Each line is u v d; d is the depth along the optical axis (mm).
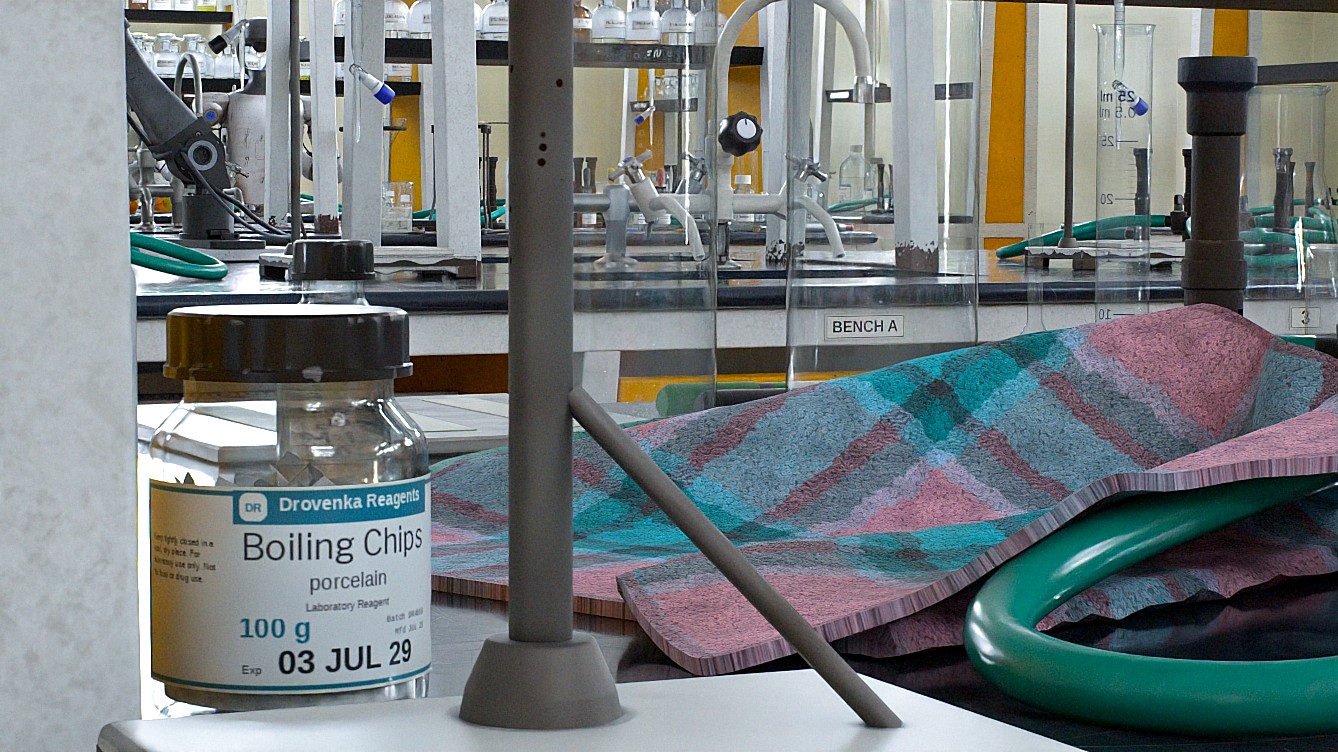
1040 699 567
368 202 3412
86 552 481
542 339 436
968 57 8964
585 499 840
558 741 423
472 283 2852
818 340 2860
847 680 435
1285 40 7321
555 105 434
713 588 662
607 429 438
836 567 682
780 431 850
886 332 2889
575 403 439
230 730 430
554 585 439
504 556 777
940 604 661
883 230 7889
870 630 635
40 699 478
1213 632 677
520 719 432
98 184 482
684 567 675
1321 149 7336
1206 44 7025
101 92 482
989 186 8027
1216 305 877
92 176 482
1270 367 826
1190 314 880
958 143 9034
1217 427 857
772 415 854
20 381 477
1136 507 658
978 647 588
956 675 618
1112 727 560
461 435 1107
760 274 3275
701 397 1212
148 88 3530
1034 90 8058
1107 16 8233
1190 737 550
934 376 867
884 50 9466
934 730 432
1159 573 718
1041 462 855
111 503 483
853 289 2854
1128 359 874
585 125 11324
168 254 2988
